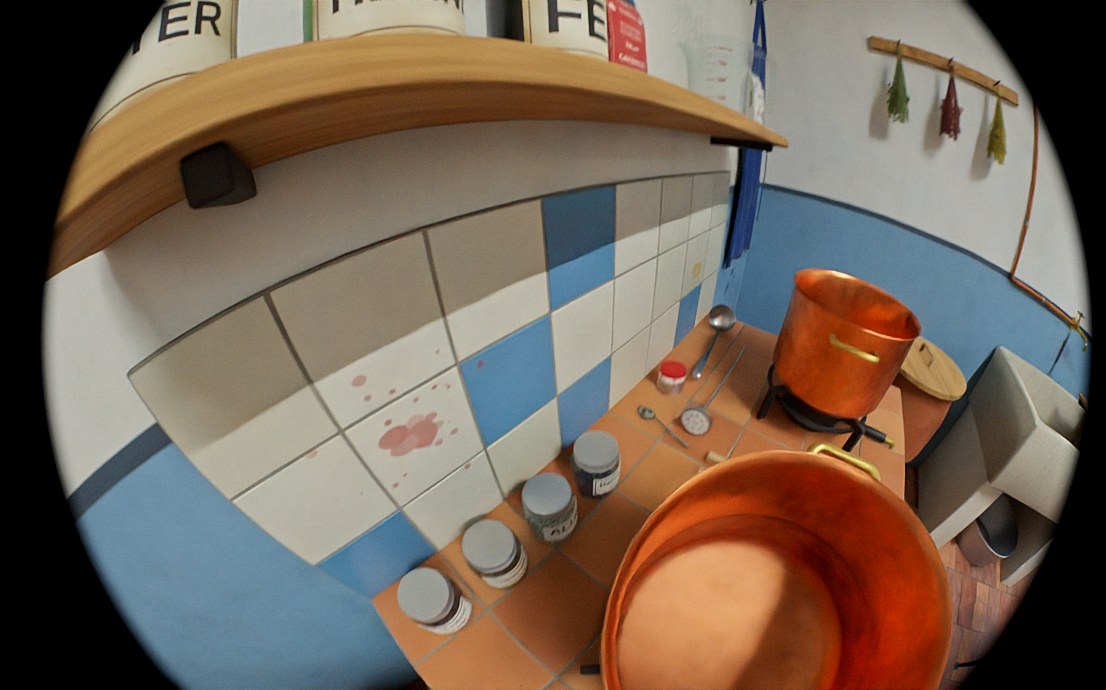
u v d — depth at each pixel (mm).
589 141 380
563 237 393
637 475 543
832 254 988
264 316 180
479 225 300
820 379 470
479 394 383
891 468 448
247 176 109
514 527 469
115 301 83
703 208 689
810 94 763
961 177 484
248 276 171
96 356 71
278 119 69
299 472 232
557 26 147
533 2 136
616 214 455
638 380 738
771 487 253
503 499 509
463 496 426
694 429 601
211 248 141
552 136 336
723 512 283
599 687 262
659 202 532
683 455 570
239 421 179
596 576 398
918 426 632
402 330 279
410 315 281
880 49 475
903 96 489
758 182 972
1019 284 397
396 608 341
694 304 857
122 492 86
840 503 216
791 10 613
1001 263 454
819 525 240
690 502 236
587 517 483
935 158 536
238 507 184
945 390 553
